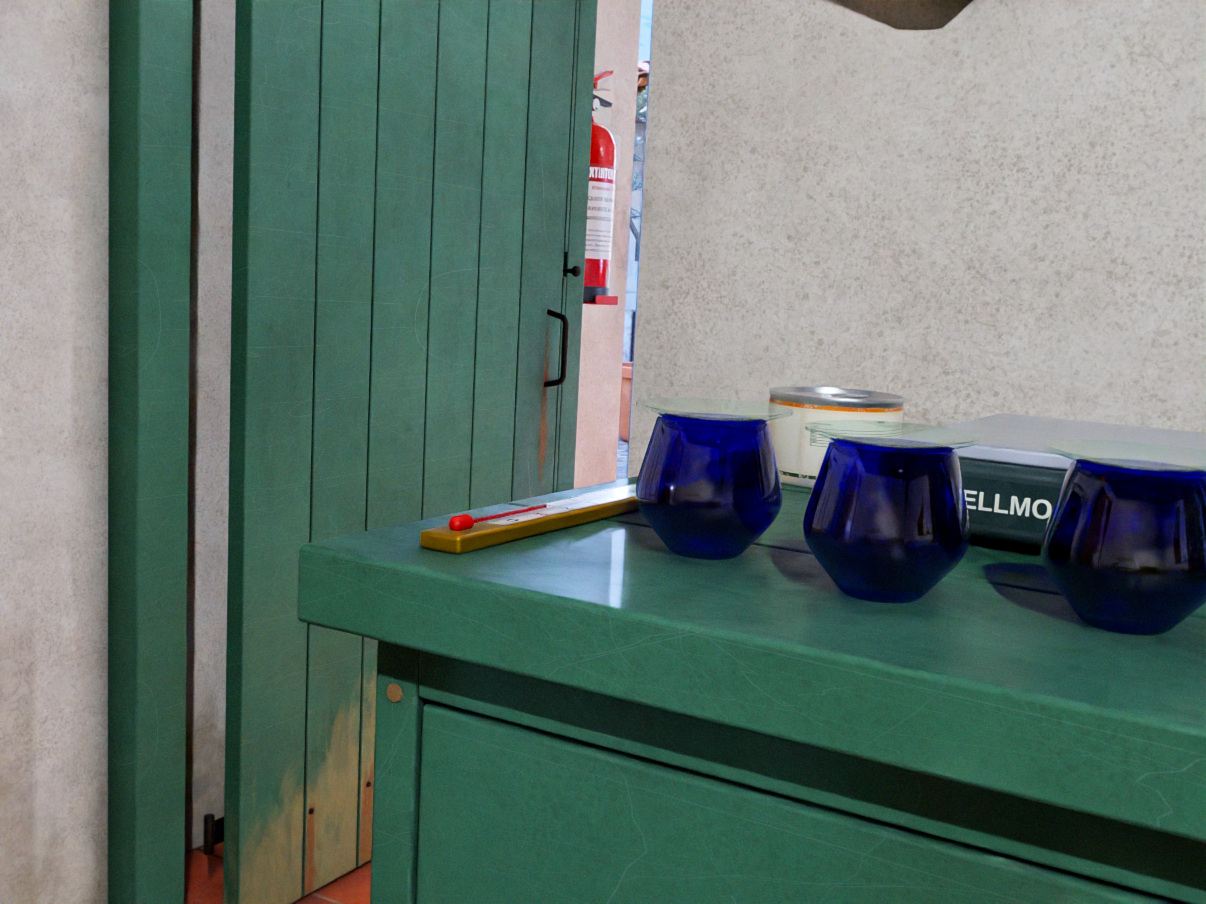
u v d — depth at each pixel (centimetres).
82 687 183.2
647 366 101.0
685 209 98.2
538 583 52.8
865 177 90.9
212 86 215.7
